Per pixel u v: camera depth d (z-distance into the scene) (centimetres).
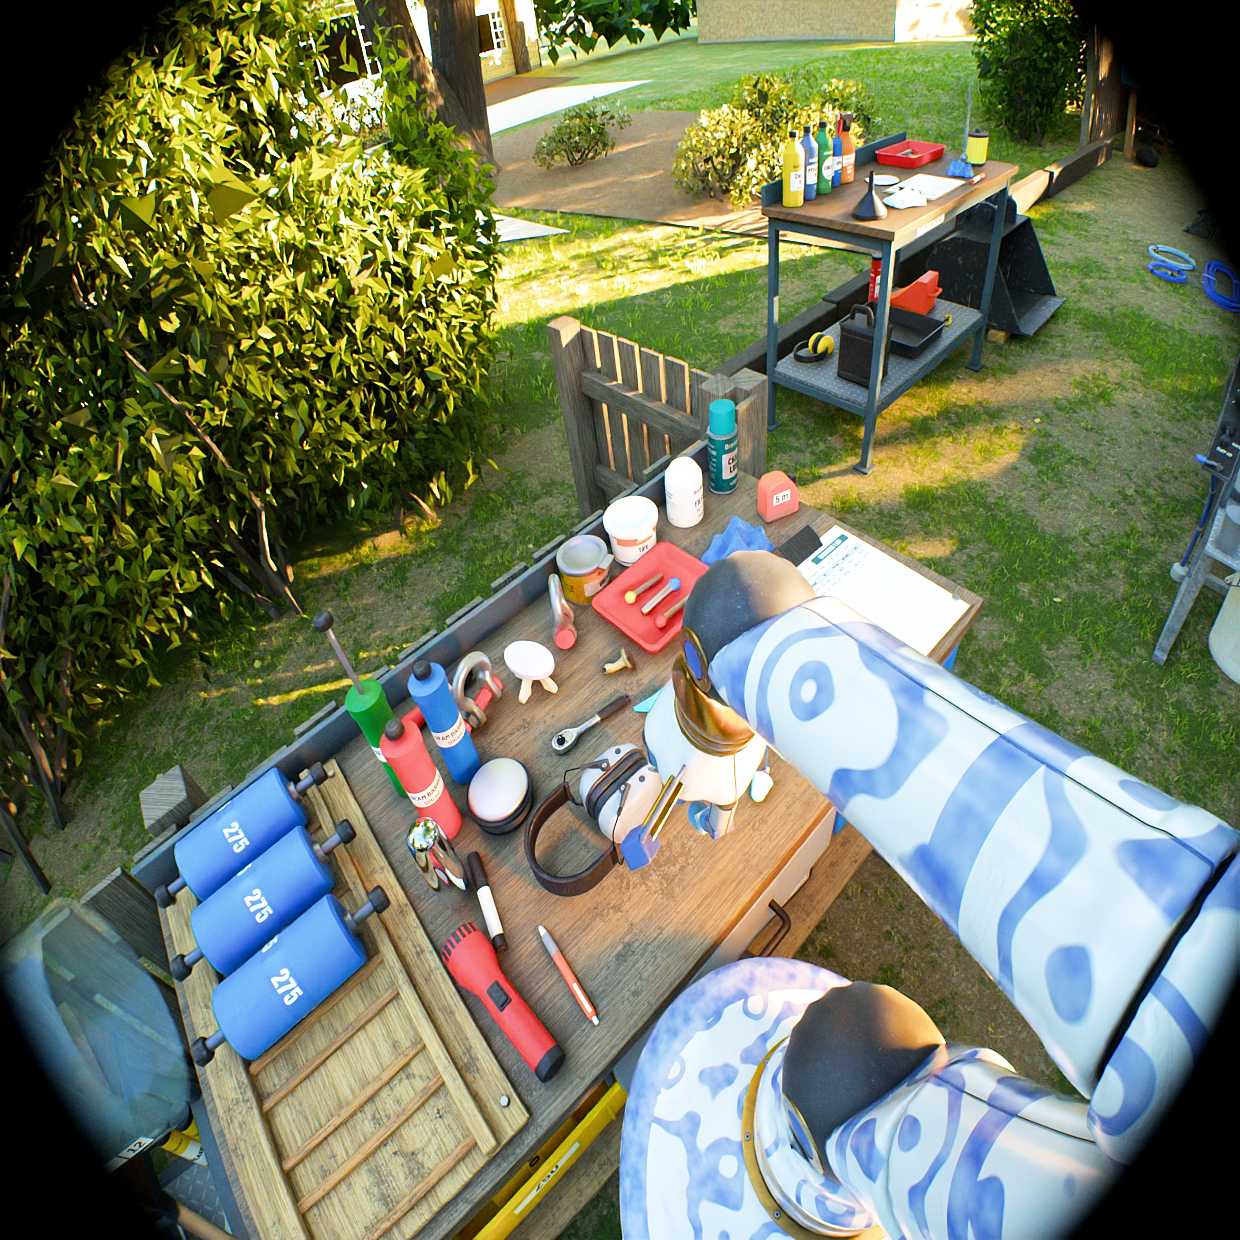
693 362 345.7
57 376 185.2
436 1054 69.0
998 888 15.6
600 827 84.0
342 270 200.7
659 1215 47.3
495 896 84.2
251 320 188.2
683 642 32.1
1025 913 14.7
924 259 374.5
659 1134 51.4
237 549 246.4
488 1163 63.5
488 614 115.5
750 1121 50.5
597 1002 73.5
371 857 89.3
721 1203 47.1
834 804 23.1
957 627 102.3
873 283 292.9
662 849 85.1
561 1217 100.0
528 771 92.7
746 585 29.4
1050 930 14.0
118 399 196.7
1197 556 186.2
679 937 77.1
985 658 186.4
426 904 84.7
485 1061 69.5
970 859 16.5
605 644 111.9
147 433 175.5
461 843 90.2
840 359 255.7
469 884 83.7
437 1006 74.3
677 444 205.2
